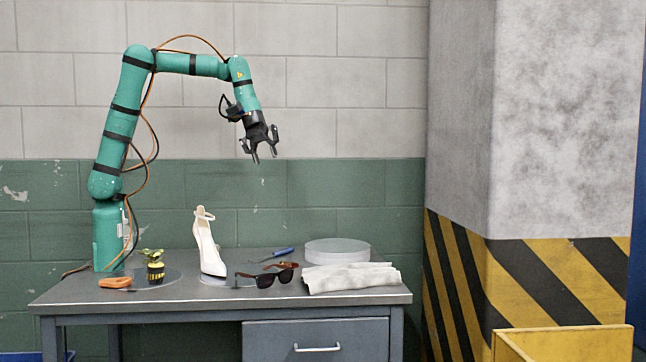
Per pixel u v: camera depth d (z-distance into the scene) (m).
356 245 1.798
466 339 1.599
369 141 1.995
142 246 1.955
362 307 1.418
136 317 1.360
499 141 1.404
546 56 1.390
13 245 1.907
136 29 1.865
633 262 3.026
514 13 1.368
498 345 0.810
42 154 1.882
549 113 1.409
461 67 1.625
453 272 1.713
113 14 1.852
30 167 1.882
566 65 1.398
